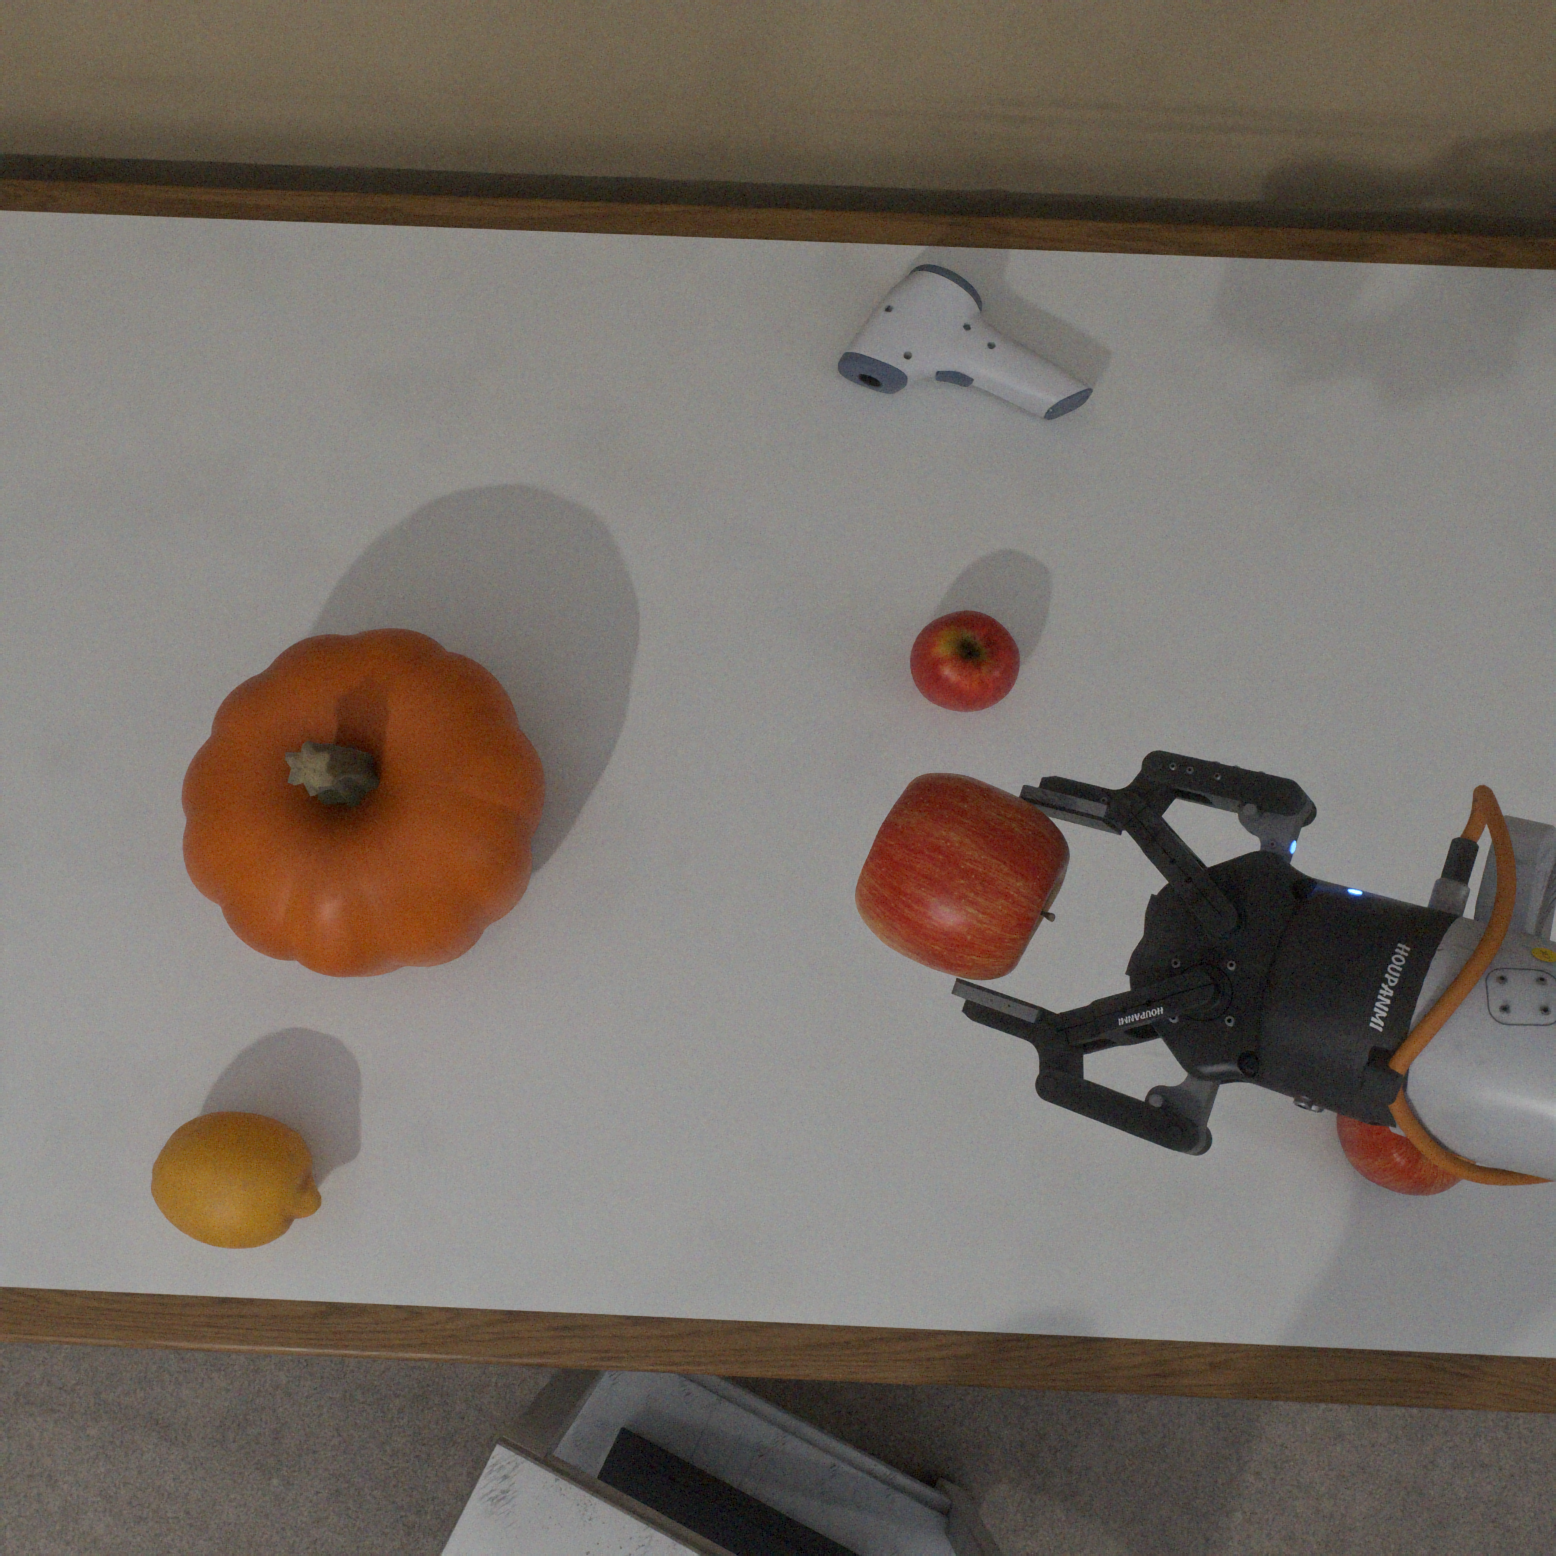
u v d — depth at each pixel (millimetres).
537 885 941
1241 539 1006
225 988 924
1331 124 1030
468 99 1044
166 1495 1530
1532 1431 1548
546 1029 917
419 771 821
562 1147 898
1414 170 1073
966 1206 889
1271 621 990
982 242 1071
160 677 979
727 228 1074
